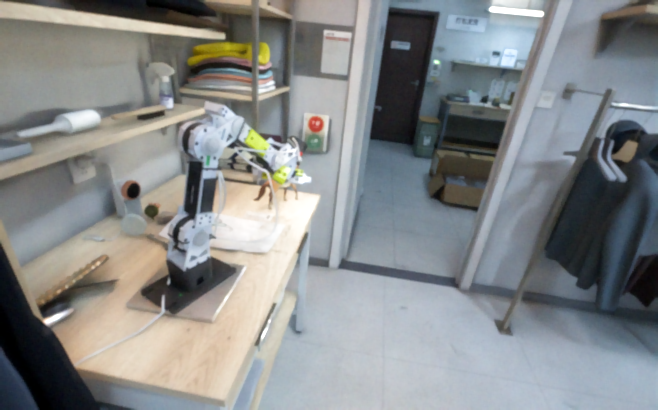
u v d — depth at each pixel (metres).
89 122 0.900
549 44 1.589
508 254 2.130
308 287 2.152
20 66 0.792
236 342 0.717
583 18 1.537
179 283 0.811
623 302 2.163
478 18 4.957
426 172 4.585
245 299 0.840
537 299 2.236
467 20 4.989
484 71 5.268
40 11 0.571
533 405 1.539
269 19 1.691
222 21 1.722
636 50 1.561
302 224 1.225
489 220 2.031
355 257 2.521
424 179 4.310
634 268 1.459
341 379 1.568
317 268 2.348
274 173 1.064
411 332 1.884
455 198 3.561
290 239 1.122
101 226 1.074
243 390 1.183
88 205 1.054
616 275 1.448
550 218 1.652
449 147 5.233
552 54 1.605
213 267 0.907
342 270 2.356
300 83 1.851
